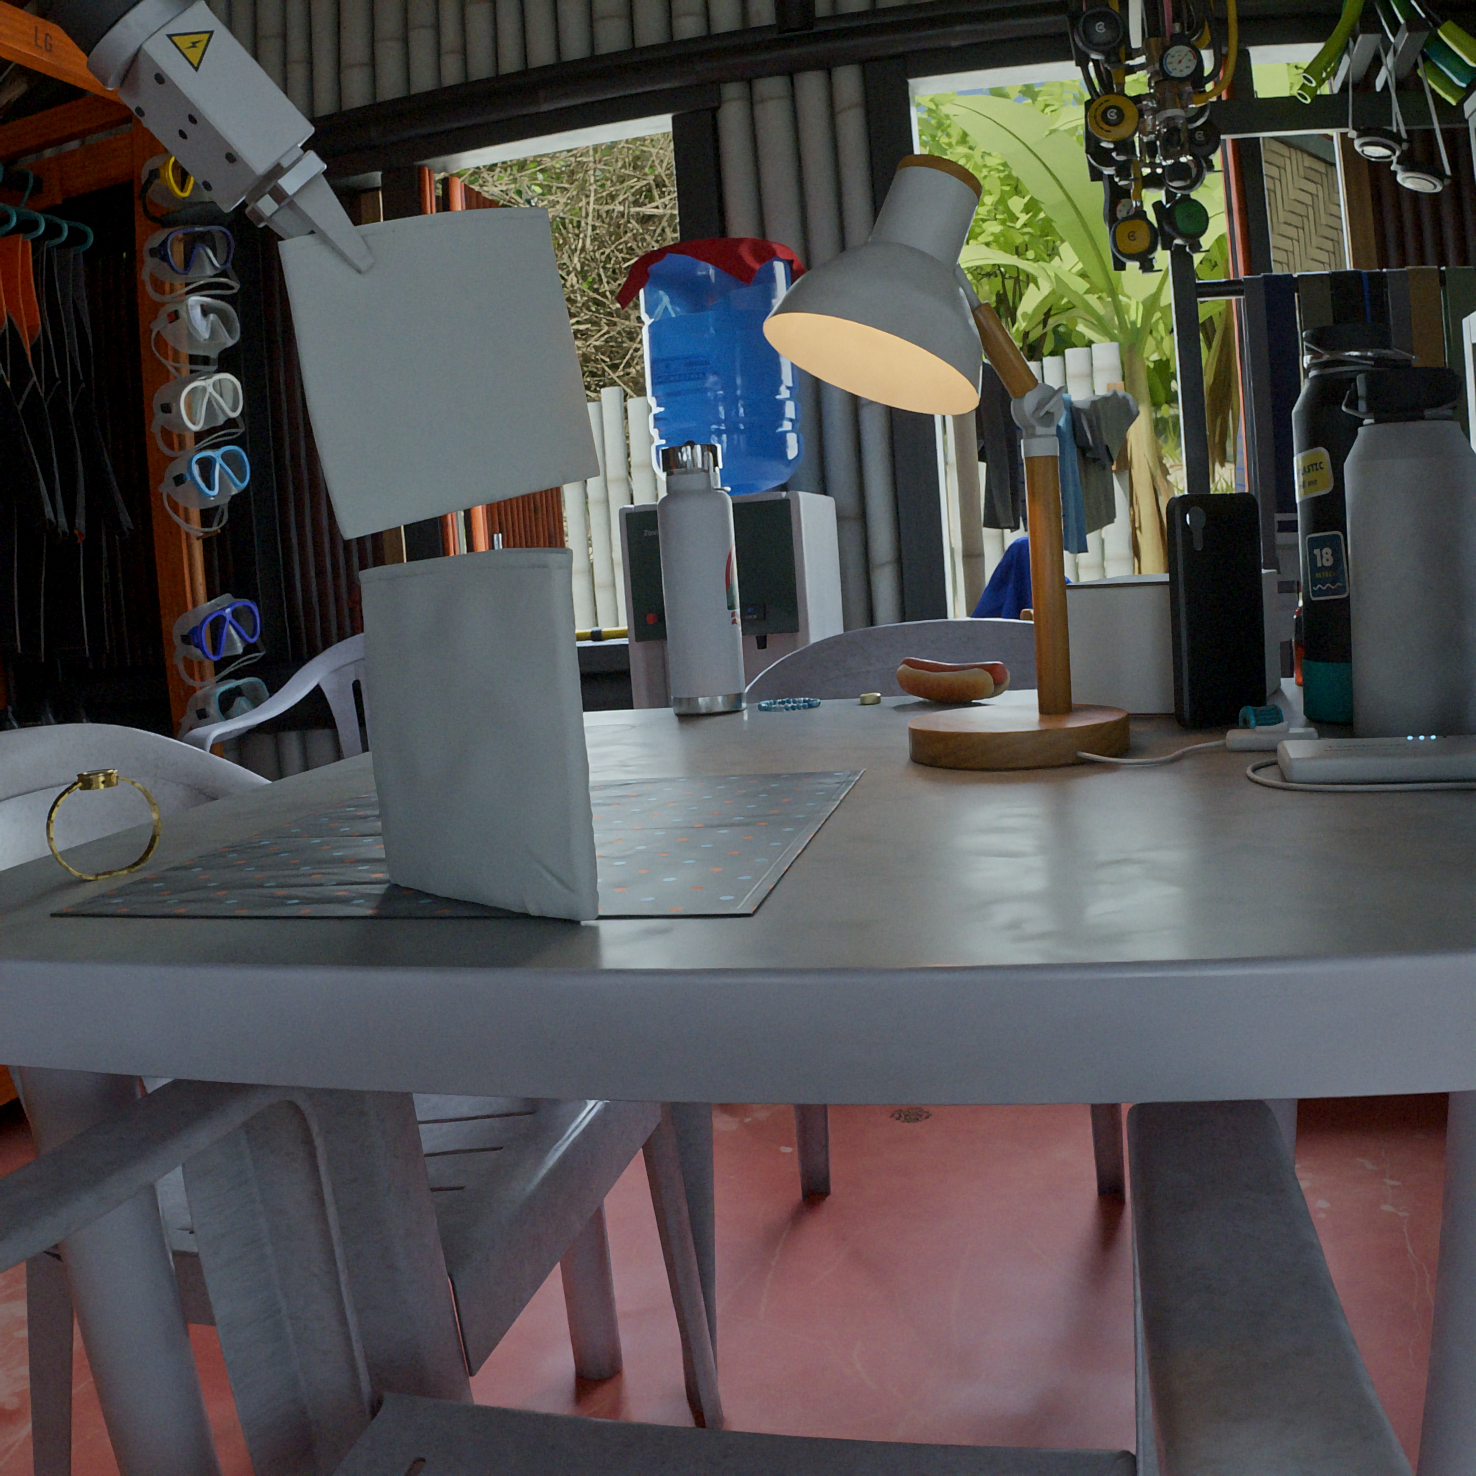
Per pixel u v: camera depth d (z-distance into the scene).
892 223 0.834
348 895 0.618
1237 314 2.439
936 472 2.511
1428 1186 1.628
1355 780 0.710
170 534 2.632
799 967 0.466
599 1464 0.620
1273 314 2.053
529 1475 0.614
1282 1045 0.430
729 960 0.480
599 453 4.944
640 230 5.454
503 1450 0.633
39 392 2.389
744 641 2.337
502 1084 0.491
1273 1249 0.392
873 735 1.060
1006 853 0.616
